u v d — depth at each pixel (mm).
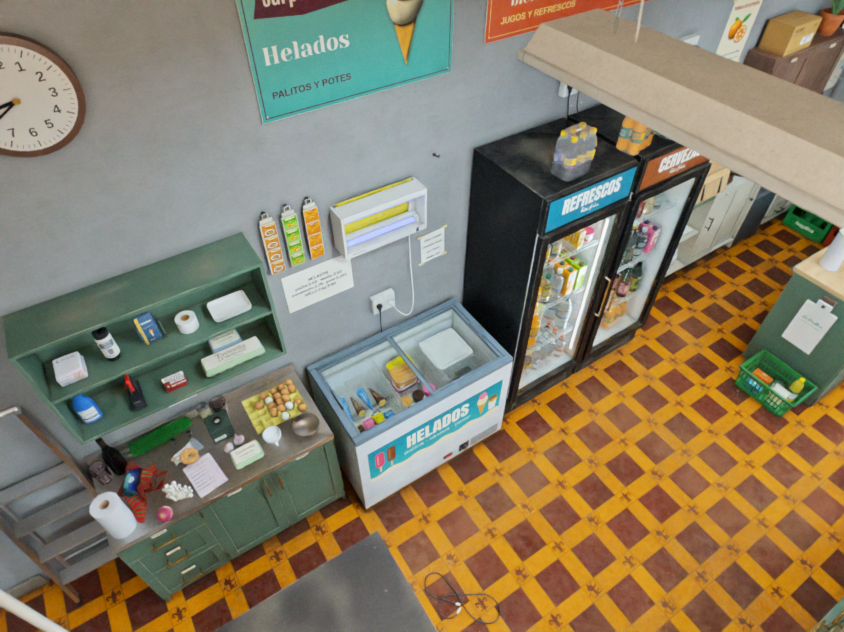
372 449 3143
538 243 2895
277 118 2335
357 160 2702
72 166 2022
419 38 2473
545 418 4116
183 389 2697
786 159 997
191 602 3243
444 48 2576
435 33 2502
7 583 3152
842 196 934
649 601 3239
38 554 2959
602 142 3090
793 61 3994
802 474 3794
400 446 3306
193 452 2944
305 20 2153
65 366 2336
